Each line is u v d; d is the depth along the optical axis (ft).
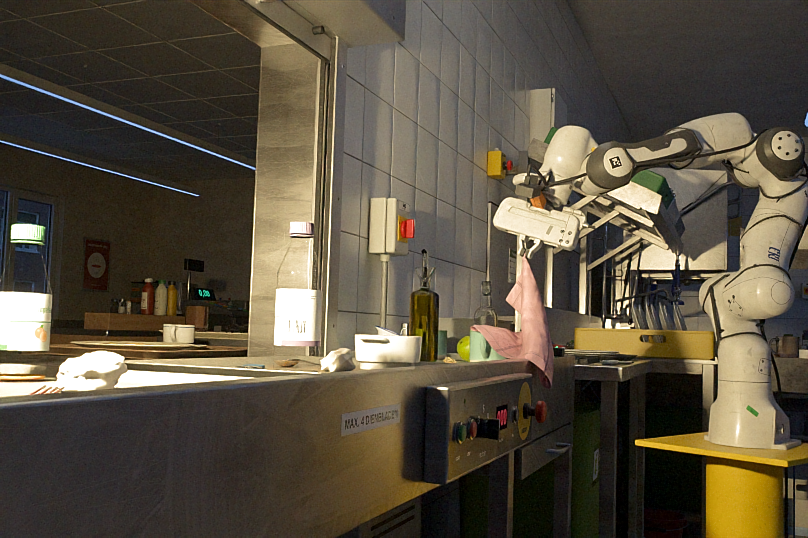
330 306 6.149
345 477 2.921
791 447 5.829
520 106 12.396
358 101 7.004
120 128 25.632
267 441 2.428
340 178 6.301
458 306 9.599
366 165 7.161
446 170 9.177
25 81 17.685
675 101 22.418
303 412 2.632
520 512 7.630
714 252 16.659
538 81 13.550
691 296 26.685
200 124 24.796
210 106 22.727
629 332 9.975
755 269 5.793
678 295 15.593
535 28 13.332
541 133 12.872
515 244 11.972
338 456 2.868
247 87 20.813
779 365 8.351
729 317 6.042
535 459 5.688
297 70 6.358
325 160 6.356
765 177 6.086
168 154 29.316
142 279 34.628
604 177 5.769
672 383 14.695
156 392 1.962
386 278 7.270
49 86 18.308
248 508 2.333
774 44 17.916
